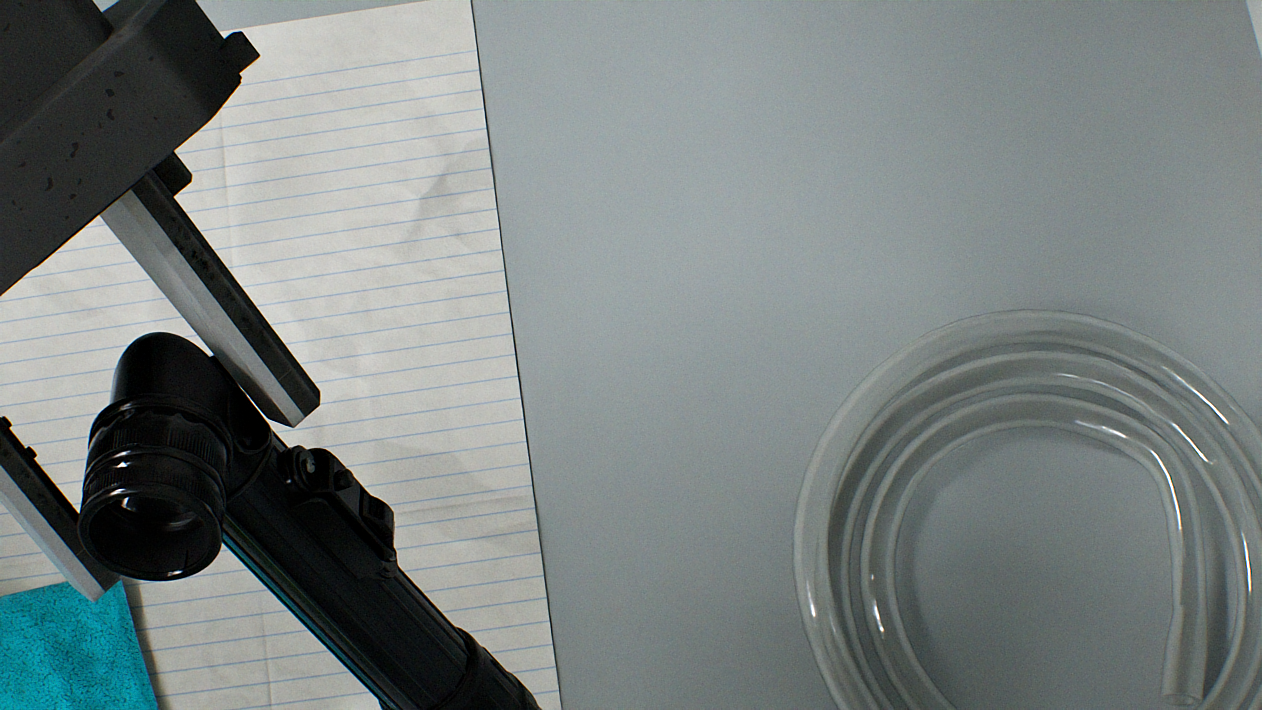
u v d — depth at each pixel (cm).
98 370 84.7
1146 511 81.3
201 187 87.0
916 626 80.3
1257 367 82.9
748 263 85.1
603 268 85.3
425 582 81.5
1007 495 81.7
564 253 85.6
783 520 81.8
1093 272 84.4
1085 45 87.6
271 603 81.5
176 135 50.2
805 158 86.5
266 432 54.2
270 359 52.9
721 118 87.2
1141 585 80.4
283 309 85.2
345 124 87.7
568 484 82.6
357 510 55.4
